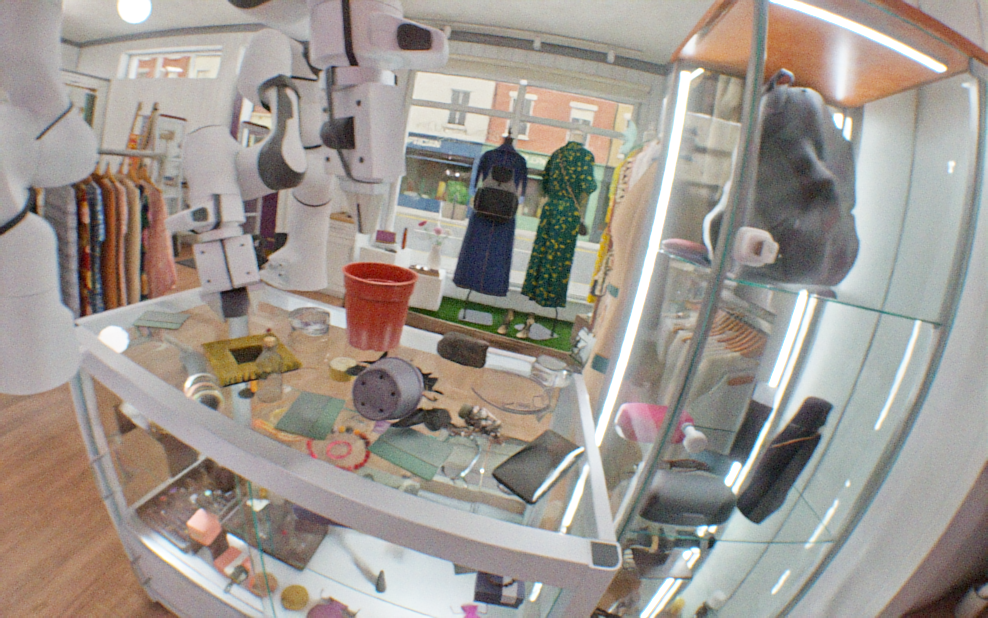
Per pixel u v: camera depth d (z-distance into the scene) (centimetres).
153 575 53.3
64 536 57.8
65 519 63.1
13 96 27.1
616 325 80.1
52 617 34.0
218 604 46.7
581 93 321.4
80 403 46.5
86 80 346.5
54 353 32.8
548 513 117.3
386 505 34.5
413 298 306.7
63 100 31.6
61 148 32.2
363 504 34.1
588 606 30.6
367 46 27.1
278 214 369.7
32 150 27.6
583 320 274.5
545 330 305.9
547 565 31.1
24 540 47.1
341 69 27.8
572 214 268.7
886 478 34.8
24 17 23.0
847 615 28.5
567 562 30.6
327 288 327.5
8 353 26.8
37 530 53.1
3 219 25.2
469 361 69.7
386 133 29.7
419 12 289.7
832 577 35.5
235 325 91.8
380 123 29.1
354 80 28.2
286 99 61.6
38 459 75.6
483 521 34.7
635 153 211.2
